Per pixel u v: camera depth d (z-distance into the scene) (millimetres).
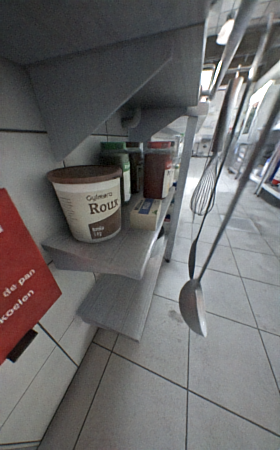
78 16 120
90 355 549
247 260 976
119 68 169
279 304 716
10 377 270
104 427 411
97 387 479
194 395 462
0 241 169
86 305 453
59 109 220
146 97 350
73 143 242
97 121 210
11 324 200
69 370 467
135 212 304
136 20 124
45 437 398
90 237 267
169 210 1046
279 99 94
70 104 210
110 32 137
